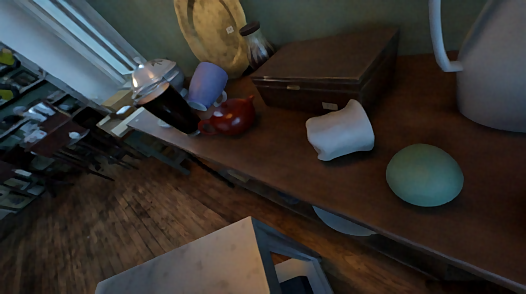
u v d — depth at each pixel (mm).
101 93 1821
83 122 2948
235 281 292
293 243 540
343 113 228
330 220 657
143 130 658
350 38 307
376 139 264
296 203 832
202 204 1336
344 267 782
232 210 1198
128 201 1733
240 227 349
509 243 152
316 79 274
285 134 347
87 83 1730
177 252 369
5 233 2365
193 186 1503
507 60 153
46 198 2574
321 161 277
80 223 1817
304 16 409
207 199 1349
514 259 146
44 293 1391
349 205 221
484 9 165
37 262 1682
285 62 347
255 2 437
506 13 144
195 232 1202
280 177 288
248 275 290
